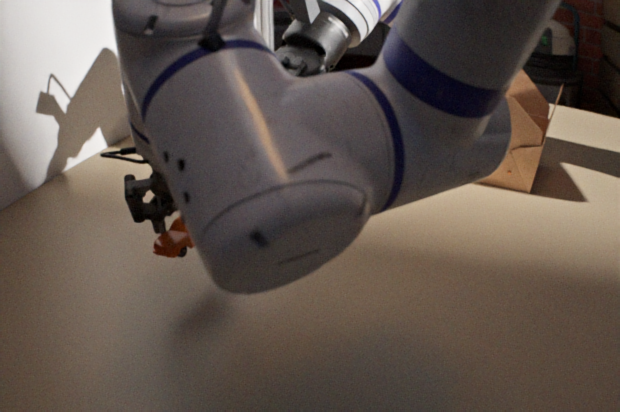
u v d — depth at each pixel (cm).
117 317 56.9
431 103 31.2
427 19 28.2
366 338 53.8
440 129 32.5
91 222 76.6
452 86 29.8
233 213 26.7
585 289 59.1
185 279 63.6
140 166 95.4
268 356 51.7
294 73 61.3
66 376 48.2
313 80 32.1
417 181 33.9
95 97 98.7
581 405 42.6
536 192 83.8
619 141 109.6
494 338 52.7
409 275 63.7
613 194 83.3
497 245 69.2
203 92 29.3
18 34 76.1
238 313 57.8
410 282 62.4
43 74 84.2
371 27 64.7
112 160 98.6
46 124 87.8
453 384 47.3
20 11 74.9
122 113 107.6
